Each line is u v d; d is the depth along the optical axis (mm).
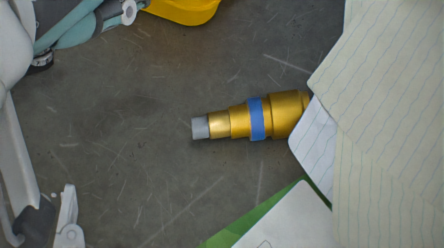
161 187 694
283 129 694
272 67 738
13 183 456
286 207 684
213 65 739
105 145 709
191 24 747
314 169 683
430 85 729
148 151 707
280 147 708
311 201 686
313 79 713
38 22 466
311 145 687
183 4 720
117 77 735
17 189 456
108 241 676
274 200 686
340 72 730
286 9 762
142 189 693
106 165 702
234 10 762
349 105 716
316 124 694
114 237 677
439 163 700
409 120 715
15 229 451
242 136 700
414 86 728
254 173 699
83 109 723
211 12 744
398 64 737
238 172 699
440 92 726
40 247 451
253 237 674
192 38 750
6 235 440
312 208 684
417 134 710
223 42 749
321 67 724
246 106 699
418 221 680
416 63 737
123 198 690
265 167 701
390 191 690
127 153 706
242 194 691
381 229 675
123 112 721
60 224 647
